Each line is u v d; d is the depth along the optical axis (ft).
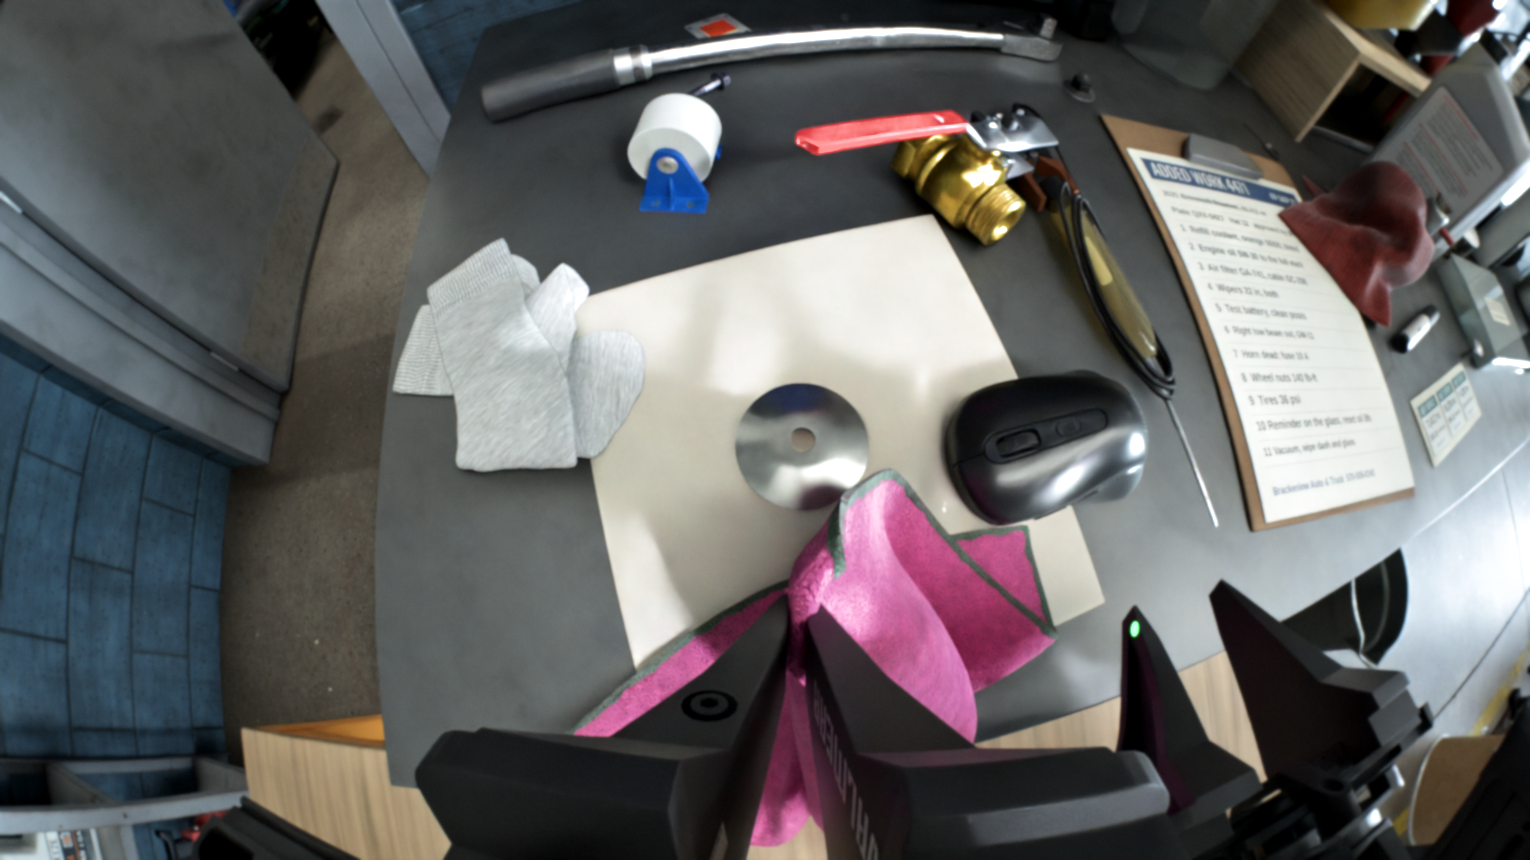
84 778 1.472
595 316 0.910
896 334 0.873
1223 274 0.893
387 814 0.933
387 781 0.962
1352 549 0.688
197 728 2.850
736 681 0.269
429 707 0.705
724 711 0.240
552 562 0.778
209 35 2.712
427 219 1.034
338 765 0.969
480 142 1.111
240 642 3.449
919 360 0.855
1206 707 0.931
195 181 2.929
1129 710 0.454
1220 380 0.816
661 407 0.847
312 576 3.654
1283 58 0.998
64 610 1.799
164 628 2.816
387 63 1.311
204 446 3.489
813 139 0.593
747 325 0.889
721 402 0.845
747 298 0.906
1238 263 0.903
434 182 1.076
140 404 2.551
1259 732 0.410
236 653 3.412
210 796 1.919
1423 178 0.795
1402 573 2.271
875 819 0.172
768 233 0.958
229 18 2.930
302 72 6.791
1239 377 0.812
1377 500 0.704
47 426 1.855
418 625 0.749
